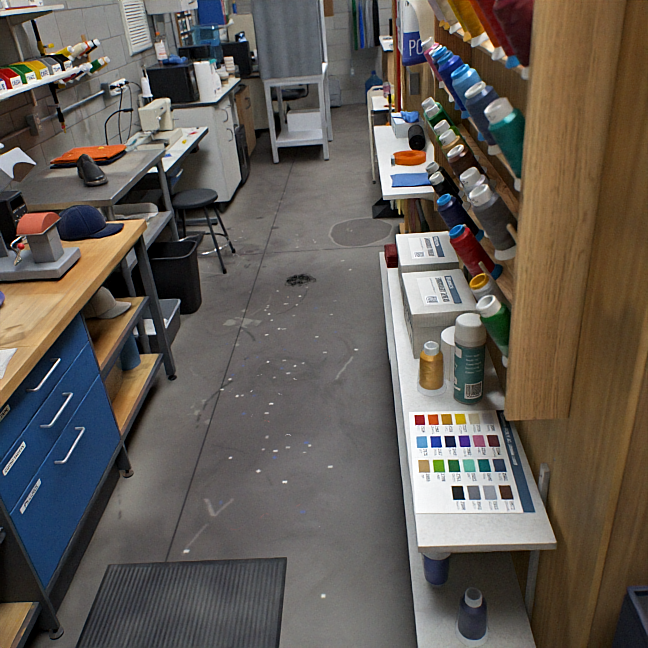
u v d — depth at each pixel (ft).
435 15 5.320
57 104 11.194
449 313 4.942
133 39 15.549
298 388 9.478
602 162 2.588
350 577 6.432
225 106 17.037
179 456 8.325
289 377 9.760
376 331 10.784
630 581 3.003
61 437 6.314
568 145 2.558
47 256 7.141
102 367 7.546
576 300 2.912
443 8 4.517
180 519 7.333
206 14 22.004
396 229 14.939
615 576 2.989
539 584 4.069
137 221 8.713
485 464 4.015
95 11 13.526
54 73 10.005
